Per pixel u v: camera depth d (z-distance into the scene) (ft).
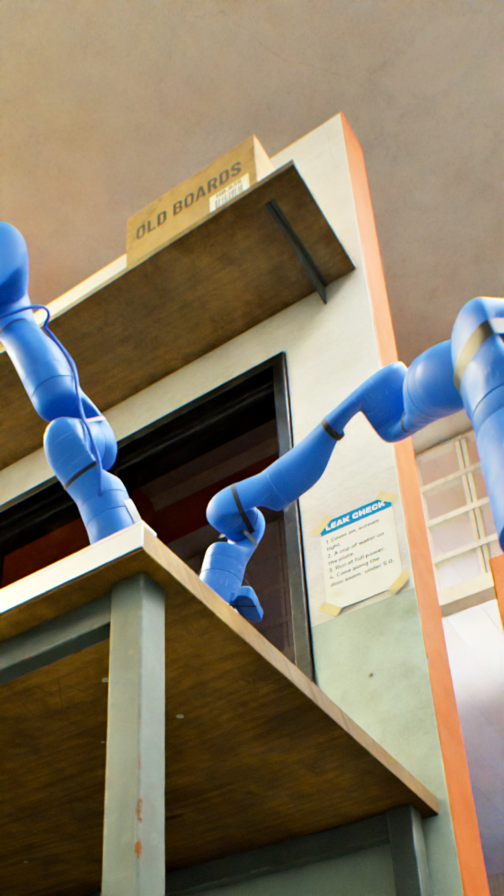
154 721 3.031
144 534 3.192
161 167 9.766
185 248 6.905
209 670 3.774
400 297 11.079
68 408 4.557
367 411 5.041
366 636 5.664
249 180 6.720
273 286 7.175
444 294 11.055
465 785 5.246
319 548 6.156
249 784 4.614
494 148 9.657
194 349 7.639
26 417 8.198
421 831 4.834
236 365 7.411
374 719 5.398
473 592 10.646
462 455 11.691
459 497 15.037
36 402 4.535
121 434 7.900
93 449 4.449
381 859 5.024
